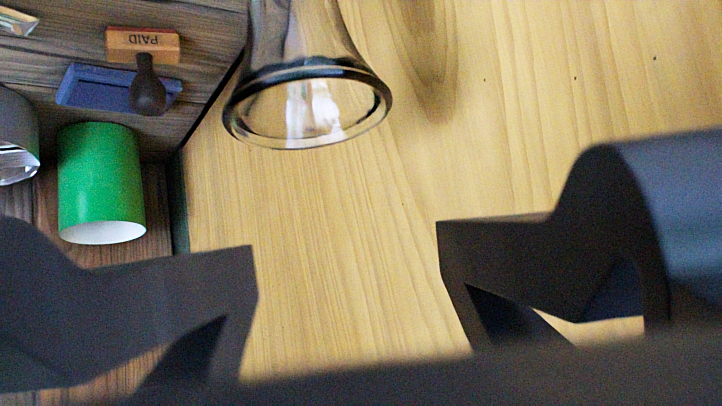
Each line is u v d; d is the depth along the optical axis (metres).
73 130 0.631
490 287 0.092
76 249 0.682
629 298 0.061
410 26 0.361
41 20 0.489
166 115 0.644
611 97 0.252
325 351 0.437
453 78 0.329
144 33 0.507
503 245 0.083
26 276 0.058
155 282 0.082
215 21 0.517
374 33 0.392
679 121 0.229
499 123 0.301
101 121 0.637
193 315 0.093
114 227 0.674
